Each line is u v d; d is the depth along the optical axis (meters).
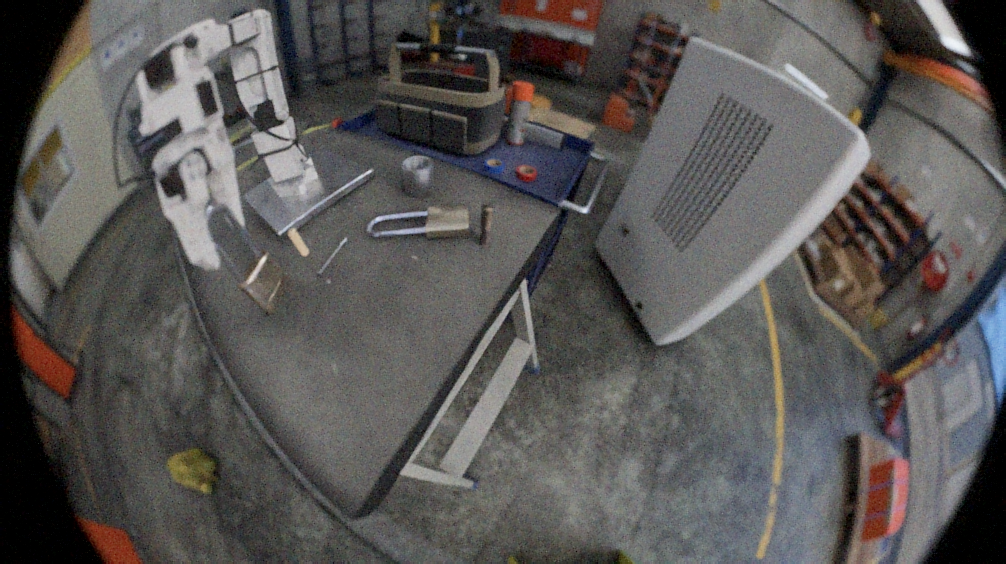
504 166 0.678
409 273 0.263
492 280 0.277
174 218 0.088
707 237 0.719
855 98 1.859
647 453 0.787
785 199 0.449
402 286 0.252
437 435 0.762
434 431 0.769
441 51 0.559
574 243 1.455
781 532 0.444
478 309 0.252
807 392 0.961
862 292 1.249
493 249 0.306
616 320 1.163
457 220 0.294
